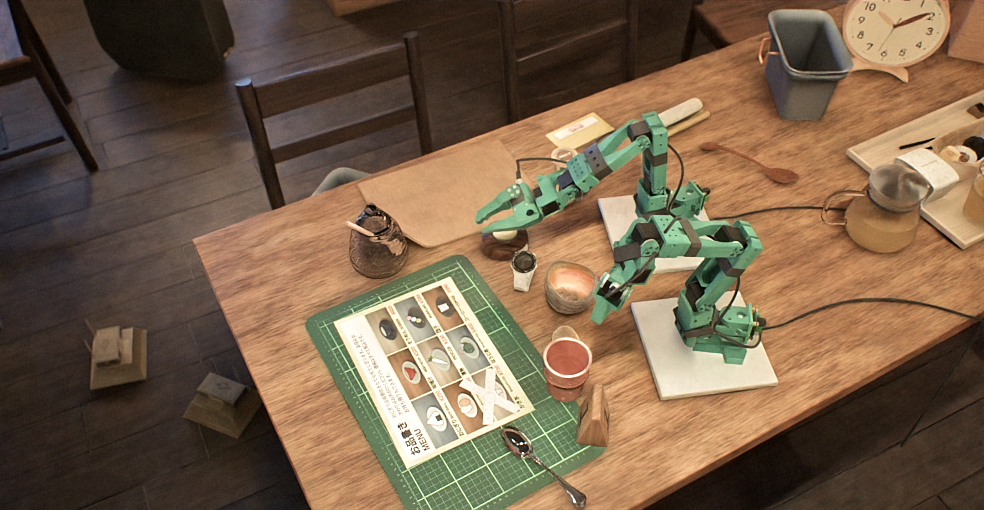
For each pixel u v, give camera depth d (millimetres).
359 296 1470
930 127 1761
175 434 2036
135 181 2603
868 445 2021
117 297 2308
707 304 1279
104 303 2294
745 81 1870
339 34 3109
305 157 2675
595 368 1377
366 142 2722
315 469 1260
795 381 1362
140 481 1957
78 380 2135
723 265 1244
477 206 1611
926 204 1611
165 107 2834
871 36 1824
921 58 1822
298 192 2573
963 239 1556
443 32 3119
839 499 1931
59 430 2043
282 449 2011
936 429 2049
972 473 1974
